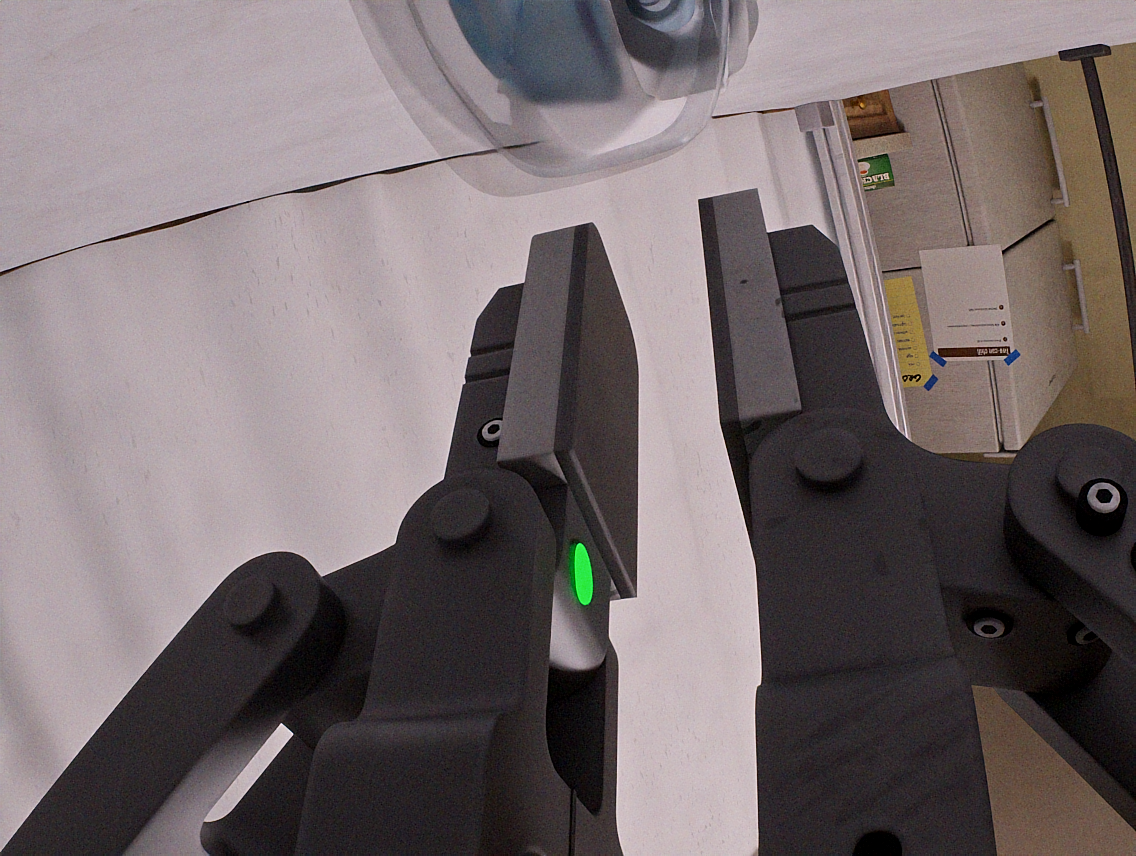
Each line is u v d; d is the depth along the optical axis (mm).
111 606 569
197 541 612
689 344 1020
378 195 726
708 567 1049
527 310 90
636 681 962
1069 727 62
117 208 448
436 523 69
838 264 87
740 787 1065
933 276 2049
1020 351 2045
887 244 2105
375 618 73
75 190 355
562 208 874
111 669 568
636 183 976
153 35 201
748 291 82
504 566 66
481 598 65
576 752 75
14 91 195
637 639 959
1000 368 2004
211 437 639
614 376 97
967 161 1887
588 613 77
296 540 686
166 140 331
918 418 2205
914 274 2083
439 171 777
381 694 61
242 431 662
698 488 1042
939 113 1899
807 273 87
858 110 1816
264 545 672
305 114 380
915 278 2085
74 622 548
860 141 1741
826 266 87
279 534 681
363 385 741
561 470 76
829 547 59
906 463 61
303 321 671
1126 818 57
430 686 60
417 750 51
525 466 76
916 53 720
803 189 1224
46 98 213
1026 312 2102
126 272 582
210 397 643
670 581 970
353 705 71
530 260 96
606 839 70
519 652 60
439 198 780
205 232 632
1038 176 2305
